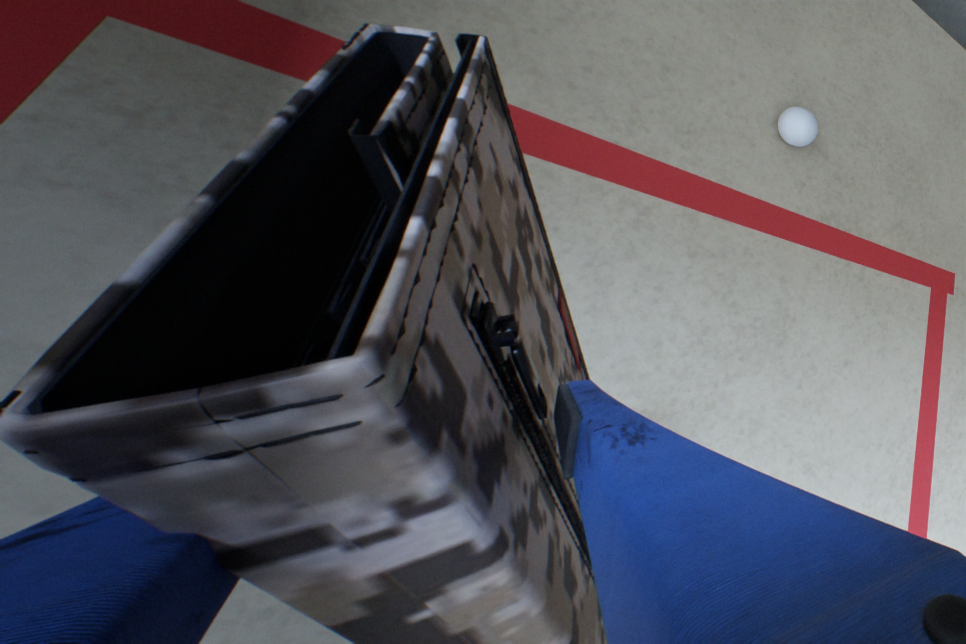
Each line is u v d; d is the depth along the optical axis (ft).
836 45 1.846
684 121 1.361
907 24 2.197
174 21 0.772
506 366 0.207
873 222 1.840
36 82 0.681
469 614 0.182
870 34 2.000
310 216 0.168
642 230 1.235
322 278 0.169
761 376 1.408
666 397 1.213
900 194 1.978
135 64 0.741
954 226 2.214
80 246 0.686
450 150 0.185
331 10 0.900
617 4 1.278
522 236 0.280
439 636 0.181
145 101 0.742
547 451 0.254
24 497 0.631
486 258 0.206
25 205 0.662
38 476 0.640
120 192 0.715
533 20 1.133
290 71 0.851
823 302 1.611
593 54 1.216
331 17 0.898
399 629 0.167
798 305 1.538
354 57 0.221
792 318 1.515
